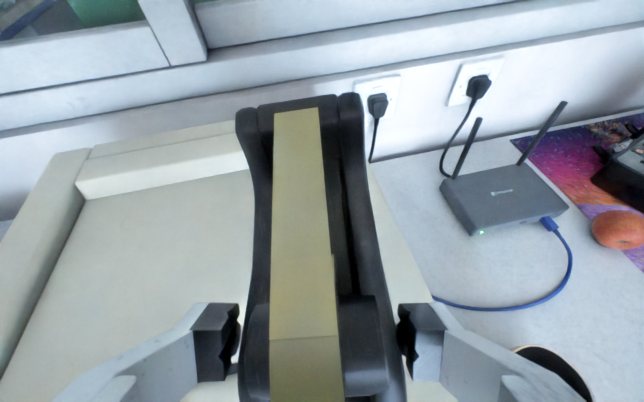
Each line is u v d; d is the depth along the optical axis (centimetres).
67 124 41.0
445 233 47.5
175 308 20.4
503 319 38.5
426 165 57.7
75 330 19.9
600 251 43.7
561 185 52.1
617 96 62.1
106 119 41.1
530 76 51.8
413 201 52.2
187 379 7.4
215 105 42.8
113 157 29.7
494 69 47.7
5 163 43.0
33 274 22.2
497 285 41.4
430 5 43.5
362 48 42.5
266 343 8.5
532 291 40.5
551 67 51.2
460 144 63.9
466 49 46.5
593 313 38.2
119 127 42.3
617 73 56.2
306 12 40.6
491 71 47.9
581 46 48.8
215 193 27.8
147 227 25.6
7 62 34.5
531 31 46.4
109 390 5.4
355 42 41.5
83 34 34.3
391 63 45.6
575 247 44.3
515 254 44.3
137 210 27.1
